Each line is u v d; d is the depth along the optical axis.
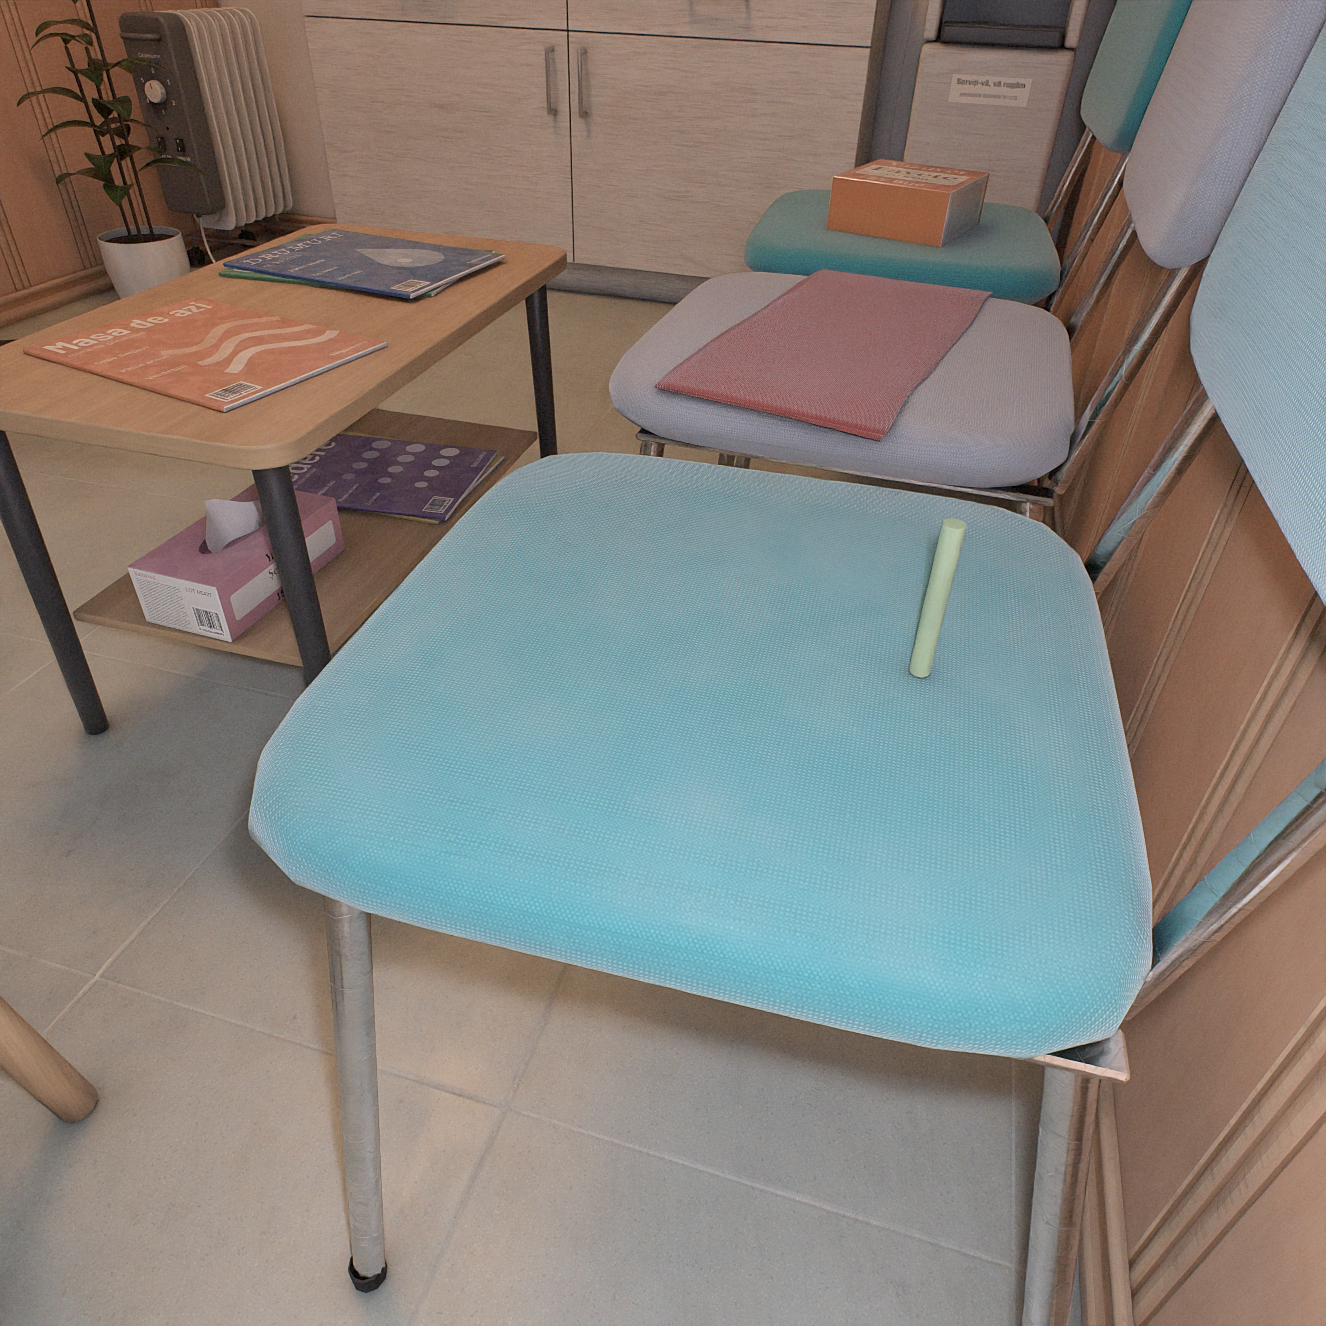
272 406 0.850
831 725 0.458
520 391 2.014
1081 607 0.554
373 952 0.889
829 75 2.098
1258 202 0.475
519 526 0.607
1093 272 1.696
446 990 0.859
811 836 0.400
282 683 1.205
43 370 0.904
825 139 2.171
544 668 0.488
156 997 0.845
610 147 2.312
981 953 0.359
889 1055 0.820
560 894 0.378
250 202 2.644
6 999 0.839
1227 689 0.670
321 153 2.850
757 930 0.366
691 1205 0.718
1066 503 1.492
